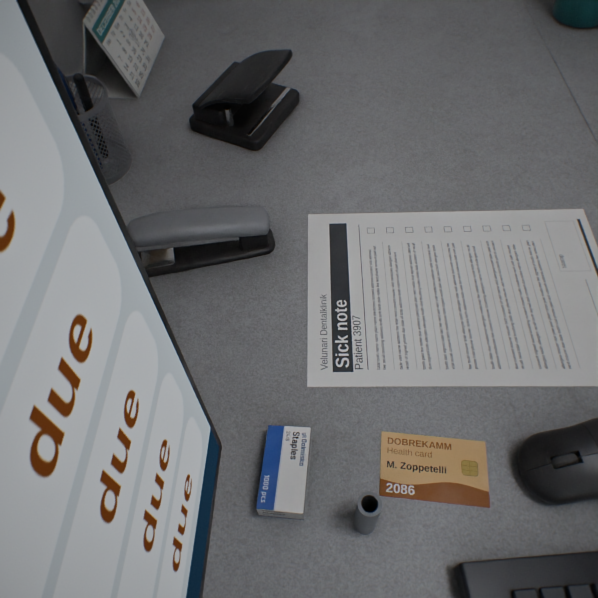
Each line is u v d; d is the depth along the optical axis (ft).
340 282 1.821
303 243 1.929
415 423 1.538
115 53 2.329
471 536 1.366
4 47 0.344
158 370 0.665
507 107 2.287
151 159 2.219
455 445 1.493
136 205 2.076
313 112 2.334
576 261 1.820
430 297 1.769
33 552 0.389
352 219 1.976
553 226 1.909
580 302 1.729
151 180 2.150
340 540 1.376
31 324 0.381
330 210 2.011
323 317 1.747
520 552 1.340
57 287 0.416
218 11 2.838
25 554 0.379
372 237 1.923
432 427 1.528
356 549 1.362
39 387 0.393
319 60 2.546
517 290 1.767
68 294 0.434
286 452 1.436
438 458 1.476
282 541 1.382
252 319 1.761
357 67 2.500
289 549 1.370
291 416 1.568
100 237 0.492
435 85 2.396
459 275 1.812
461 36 2.597
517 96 2.324
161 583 0.694
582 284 1.767
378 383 1.608
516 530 1.368
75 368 0.448
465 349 1.657
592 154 2.104
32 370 0.383
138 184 2.141
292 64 2.539
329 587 1.318
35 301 0.386
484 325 1.700
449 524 1.384
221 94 2.106
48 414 0.406
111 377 0.522
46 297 0.400
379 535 1.378
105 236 0.503
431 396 1.581
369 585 1.316
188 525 0.823
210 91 2.248
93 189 0.476
